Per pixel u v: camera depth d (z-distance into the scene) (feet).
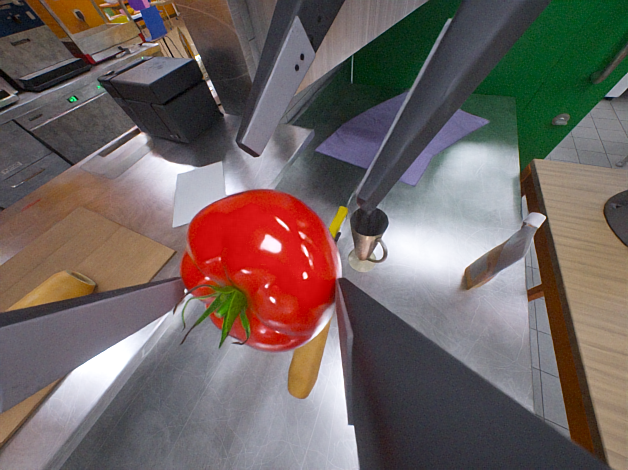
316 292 0.272
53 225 1.391
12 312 0.166
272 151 1.616
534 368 3.381
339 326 0.211
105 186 1.575
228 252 0.262
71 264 1.175
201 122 1.803
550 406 3.119
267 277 0.257
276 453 1.014
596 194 1.528
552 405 3.123
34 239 1.336
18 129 4.162
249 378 1.196
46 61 4.594
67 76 4.613
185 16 1.473
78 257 1.198
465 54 0.182
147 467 1.031
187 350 1.311
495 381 1.083
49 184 2.476
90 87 4.855
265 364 1.226
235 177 1.484
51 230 1.344
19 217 1.471
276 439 1.041
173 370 1.256
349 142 2.351
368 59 3.166
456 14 0.189
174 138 1.795
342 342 0.170
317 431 1.043
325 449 1.005
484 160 1.987
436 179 1.912
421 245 1.556
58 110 4.538
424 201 1.784
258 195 0.303
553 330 1.206
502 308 1.268
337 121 2.628
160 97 1.476
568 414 1.017
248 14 1.464
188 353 1.301
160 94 1.471
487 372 1.106
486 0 0.178
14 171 4.268
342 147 2.312
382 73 3.223
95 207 1.451
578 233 1.374
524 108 2.804
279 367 1.211
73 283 0.956
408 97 0.203
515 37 0.207
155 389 1.211
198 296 0.314
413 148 0.209
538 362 3.419
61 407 0.811
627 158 5.331
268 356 1.248
